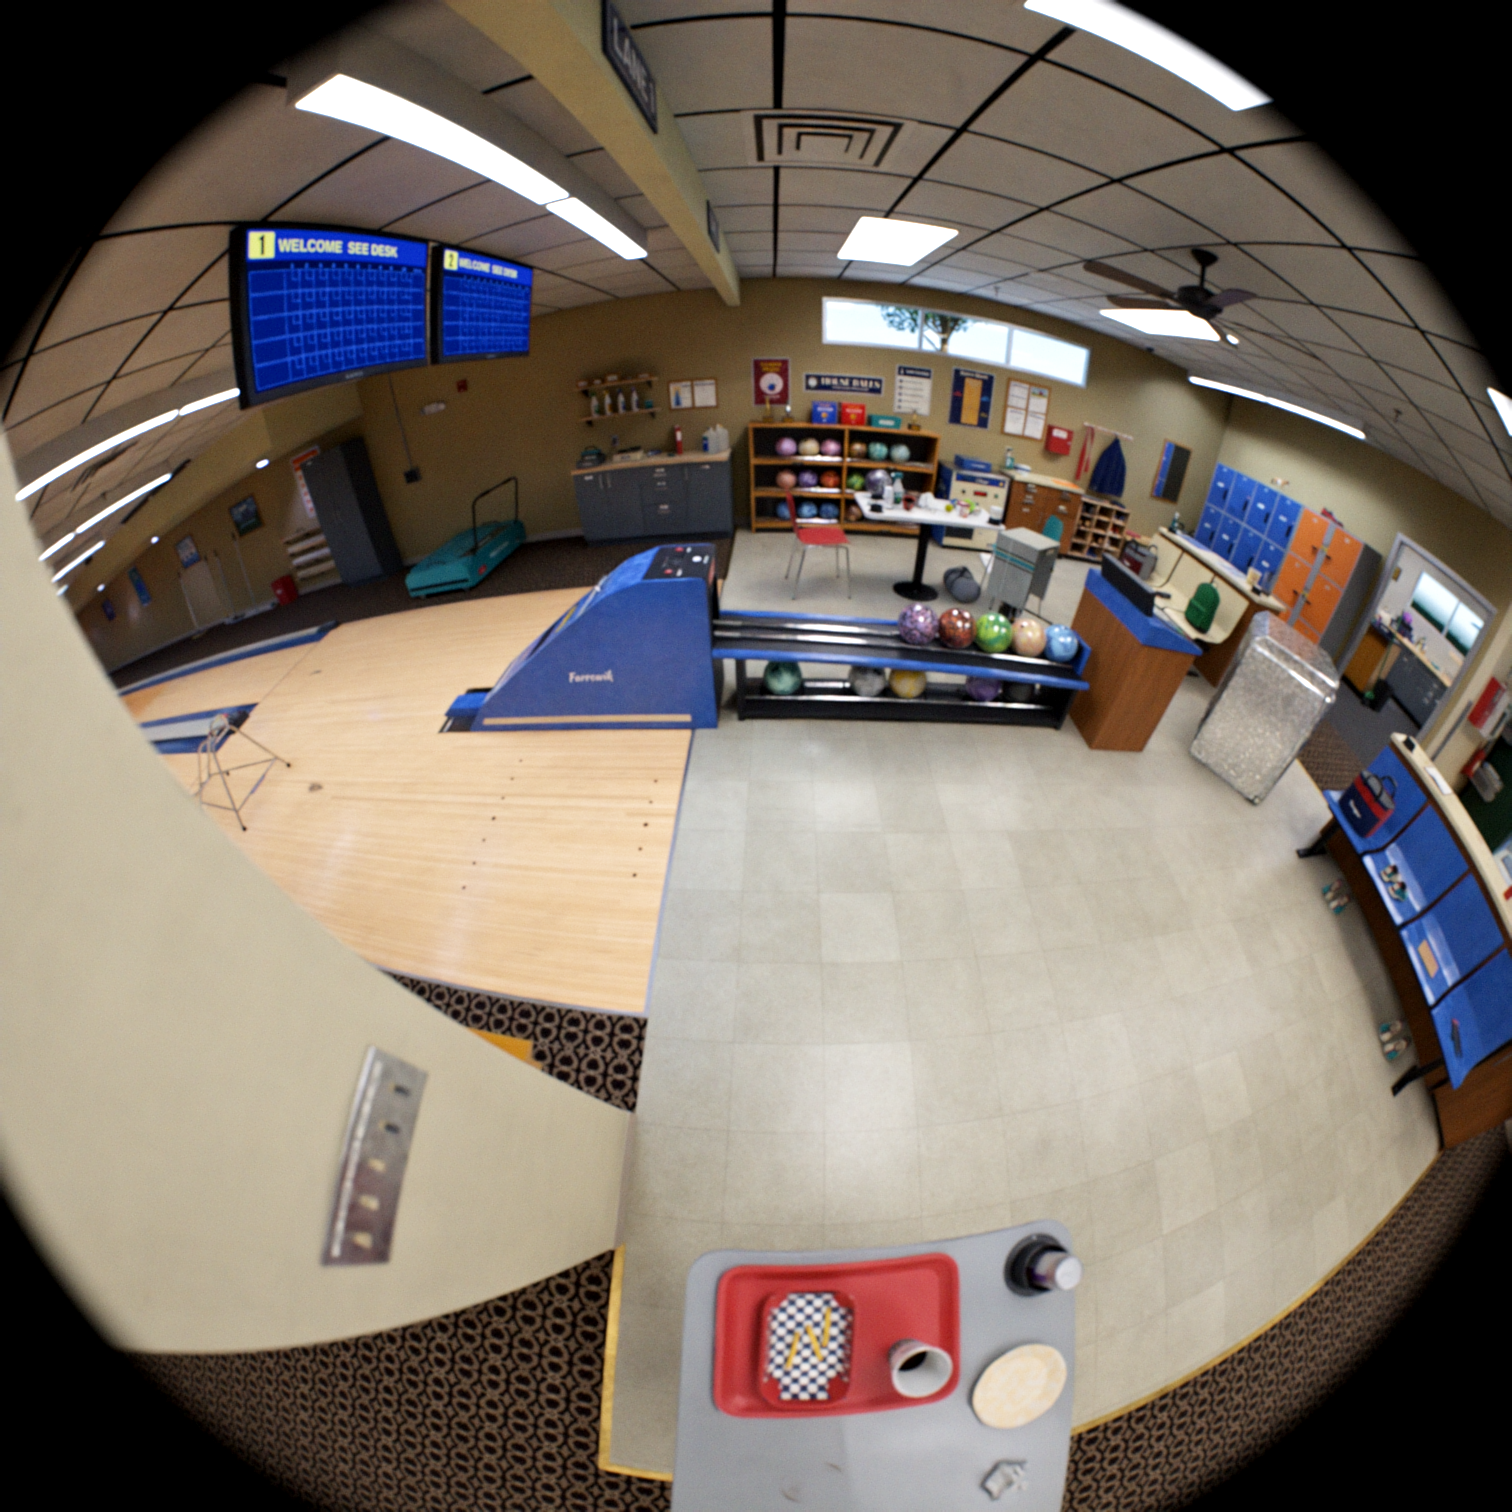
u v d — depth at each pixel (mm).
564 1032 1526
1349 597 2045
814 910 1861
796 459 4389
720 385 4004
